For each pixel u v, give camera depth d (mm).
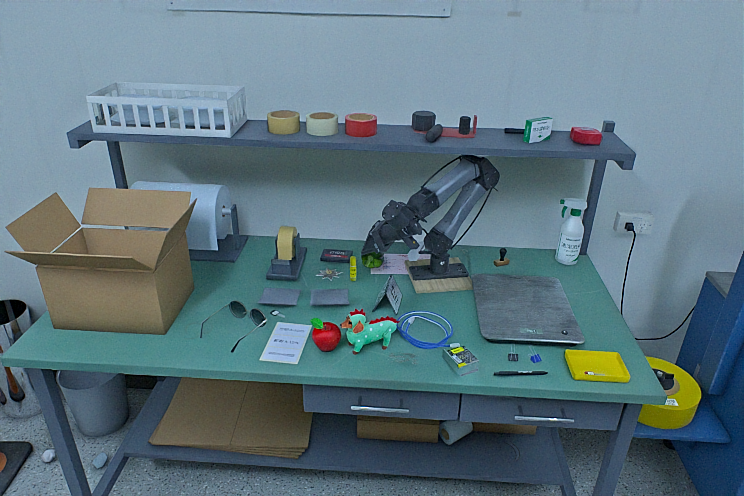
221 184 2082
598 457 2280
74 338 1544
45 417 1617
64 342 1528
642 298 2191
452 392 1422
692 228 2041
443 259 1817
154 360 1469
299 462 2000
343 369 1450
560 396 1405
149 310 1526
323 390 1500
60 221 1616
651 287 2166
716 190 1968
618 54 1781
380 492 2117
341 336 1572
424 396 1487
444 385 1413
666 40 1753
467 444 2085
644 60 1784
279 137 1690
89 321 1557
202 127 1753
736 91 1810
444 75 1846
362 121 1685
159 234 1685
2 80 1951
